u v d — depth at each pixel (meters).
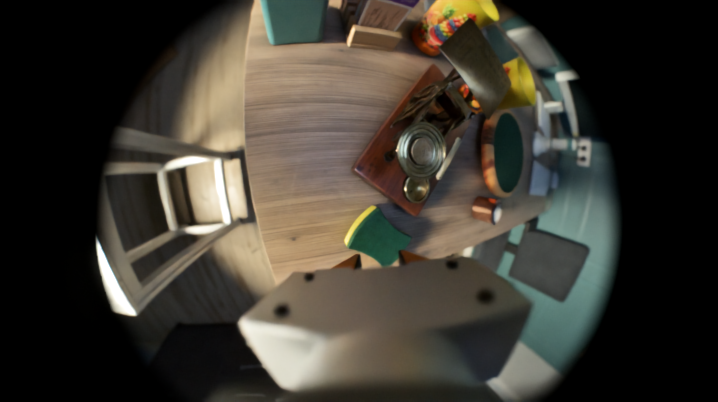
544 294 0.659
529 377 0.523
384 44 0.146
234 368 0.563
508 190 0.291
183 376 0.383
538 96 0.325
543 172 0.424
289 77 0.141
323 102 0.165
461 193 0.283
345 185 0.206
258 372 0.581
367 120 0.189
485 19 0.075
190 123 0.530
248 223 0.813
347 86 0.166
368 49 0.155
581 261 0.445
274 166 0.170
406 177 0.199
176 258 0.305
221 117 0.594
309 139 0.174
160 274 0.221
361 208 0.223
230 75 0.528
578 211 0.506
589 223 0.436
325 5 0.077
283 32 0.101
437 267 0.072
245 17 0.396
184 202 0.635
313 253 0.218
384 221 0.209
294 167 0.178
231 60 0.493
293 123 0.162
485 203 0.277
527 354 0.703
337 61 0.151
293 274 0.084
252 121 0.145
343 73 0.159
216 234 0.524
